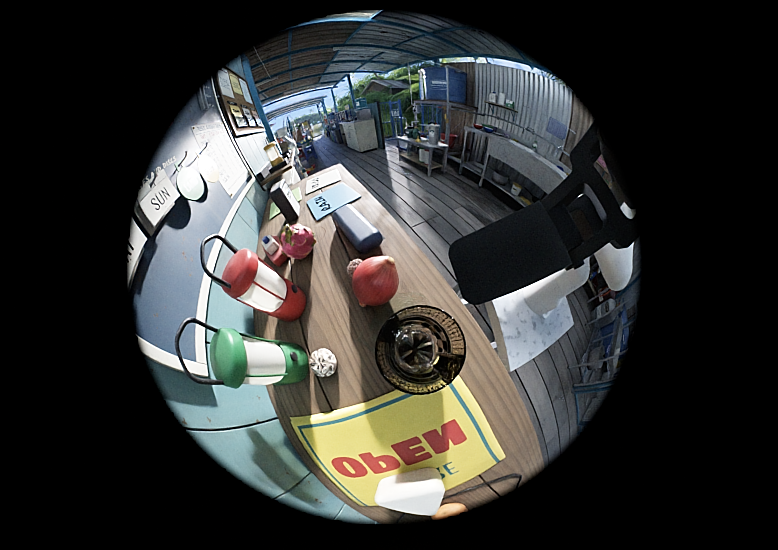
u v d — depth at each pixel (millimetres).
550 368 565
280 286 197
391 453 109
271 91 1376
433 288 247
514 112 780
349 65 1313
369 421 145
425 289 248
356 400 167
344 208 331
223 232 214
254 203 429
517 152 940
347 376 189
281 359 149
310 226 375
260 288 159
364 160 2724
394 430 134
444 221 1496
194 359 60
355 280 203
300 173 3027
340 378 187
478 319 958
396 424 140
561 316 284
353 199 406
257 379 101
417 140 1769
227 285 114
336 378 187
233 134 242
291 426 134
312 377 188
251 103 324
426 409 148
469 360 178
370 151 3068
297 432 126
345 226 300
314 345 217
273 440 89
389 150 2957
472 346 189
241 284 128
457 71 651
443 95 1117
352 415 151
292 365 160
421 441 118
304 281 285
